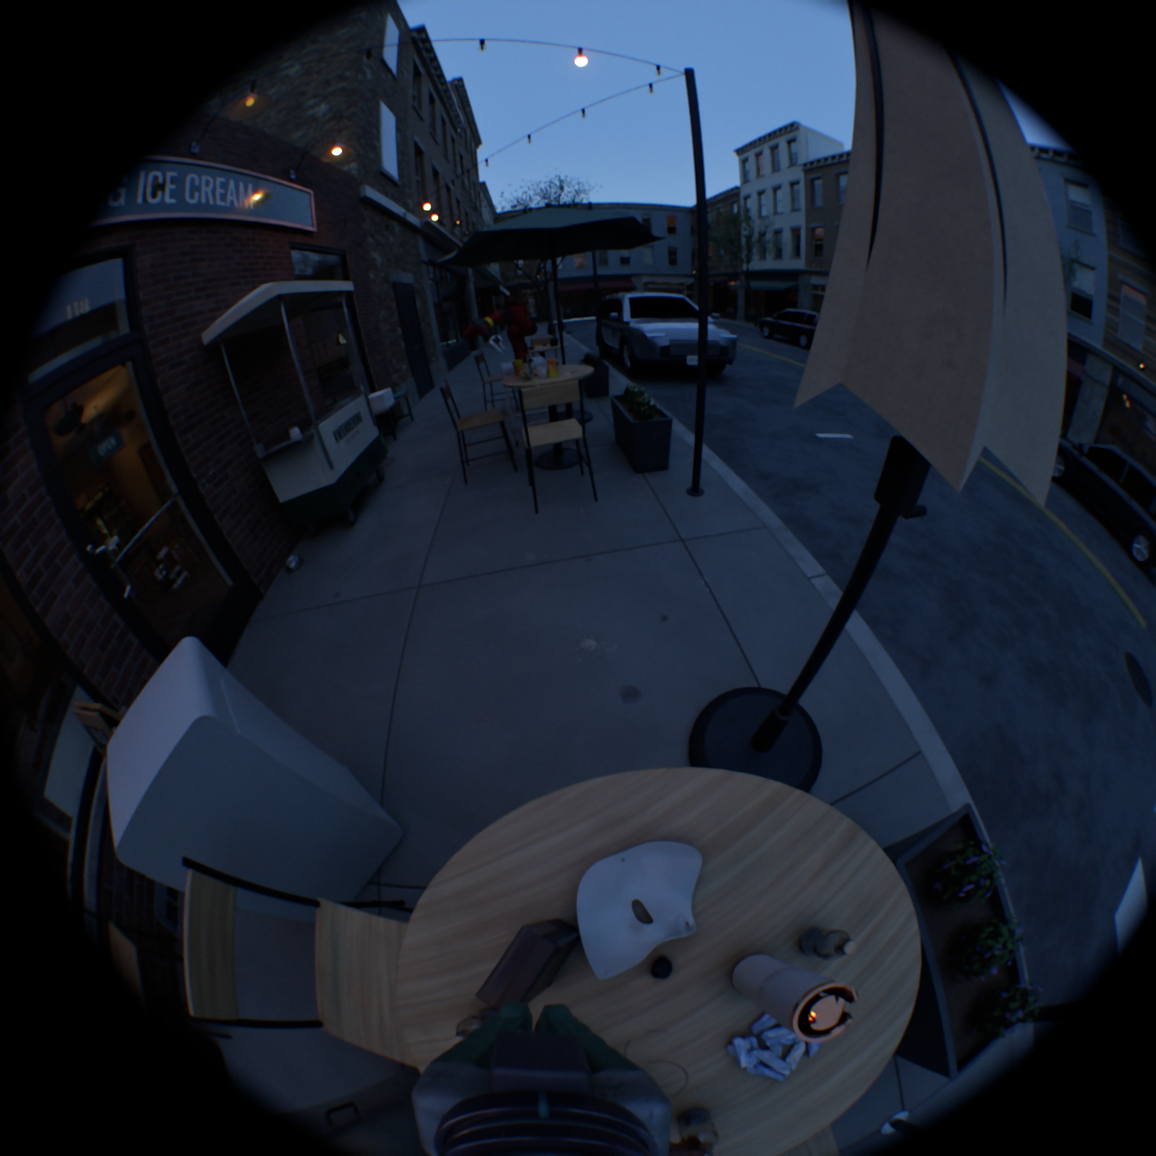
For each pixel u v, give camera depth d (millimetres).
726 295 23274
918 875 459
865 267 233
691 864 347
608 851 380
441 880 341
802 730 1117
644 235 2547
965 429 215
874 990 163
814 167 8246
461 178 7931
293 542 2363
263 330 1638
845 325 291
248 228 911
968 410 205
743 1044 153
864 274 240
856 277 248
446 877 345
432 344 6589
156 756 254
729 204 16278
